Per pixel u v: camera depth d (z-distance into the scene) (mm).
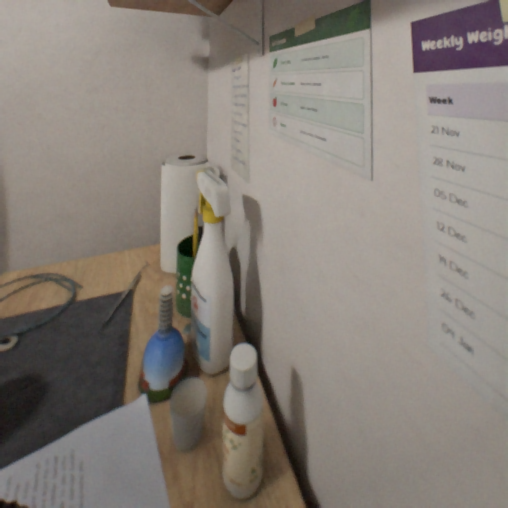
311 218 298
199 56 885
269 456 290
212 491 265
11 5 717
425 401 171
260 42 449
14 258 684
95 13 786
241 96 544
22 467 273
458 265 154
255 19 486
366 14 228
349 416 234
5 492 254
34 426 312
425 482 170
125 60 806
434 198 168
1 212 681
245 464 260
